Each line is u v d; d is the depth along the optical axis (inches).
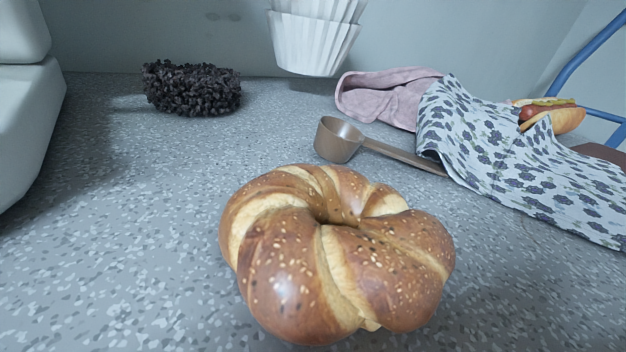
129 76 13.05
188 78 9.98
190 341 3.72
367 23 18.61
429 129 9.65
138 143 7.93
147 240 5.05
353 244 3.89
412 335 4.26
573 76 32.42
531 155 10.72
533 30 28.53
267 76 17.32
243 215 4.46
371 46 19.85
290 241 3.76
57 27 11.57
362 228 4.50
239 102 11.45
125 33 12.76
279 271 3.48
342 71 19.87
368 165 8.91
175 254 4.88
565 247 6.75
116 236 5.02
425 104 11.60
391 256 3.82
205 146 8.37
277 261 3.56
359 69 20.51
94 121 8.68
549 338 4.56
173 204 5.97
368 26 18.78
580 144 14.00
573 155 12.05
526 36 28.54
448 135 9.77
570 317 4.99
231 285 4.52
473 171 9.12
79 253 4.61
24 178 5.10
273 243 3.72
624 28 28.40
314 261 3.63
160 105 10.59
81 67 12.69
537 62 32.71
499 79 30.77
